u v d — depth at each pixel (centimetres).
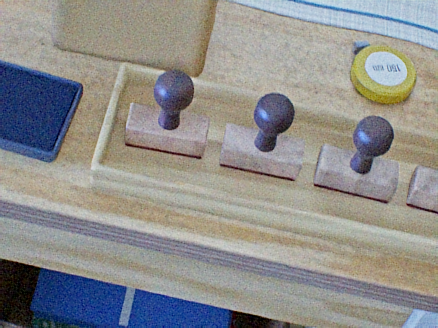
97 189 73.6
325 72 82.8
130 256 82.7
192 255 73.8
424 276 73.5
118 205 73.1
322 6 86.6
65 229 73.8
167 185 71.8
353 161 73.7
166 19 75.5
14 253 85.6
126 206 73.2
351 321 85.3
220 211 73.2
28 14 81.7
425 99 82.7
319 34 85.0
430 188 74.2
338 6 86.9
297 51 83.6
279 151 74.0
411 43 85.9
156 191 72.5
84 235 74.1
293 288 82.5
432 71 84.5
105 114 77.3
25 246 84.3
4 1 82.0
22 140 73.8
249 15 85.0
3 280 134.4
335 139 78.4
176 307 135.7
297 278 73.9
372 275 72.9
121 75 76.4
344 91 82.0
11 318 140.7
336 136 78.6
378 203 75.7
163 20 75.6
